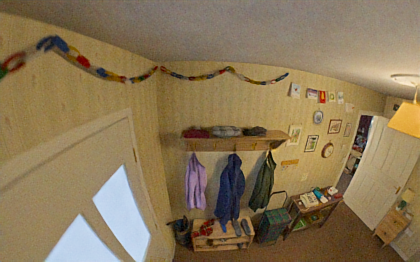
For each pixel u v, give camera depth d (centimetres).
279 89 116.7
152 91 105.6
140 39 47.5
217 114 122.0
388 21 9.8
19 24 8.7
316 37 33.8
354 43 27.0
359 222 127.3
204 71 111.2
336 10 16.7
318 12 20.2
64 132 28.1
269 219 134.3
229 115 122.6
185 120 122.7
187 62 108.6
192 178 125.7
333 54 44.5
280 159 138.3
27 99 15.5
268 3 22.5
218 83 114.3
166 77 111.5
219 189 134.6
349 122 129.4
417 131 21.3
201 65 109.7
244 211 160.9
